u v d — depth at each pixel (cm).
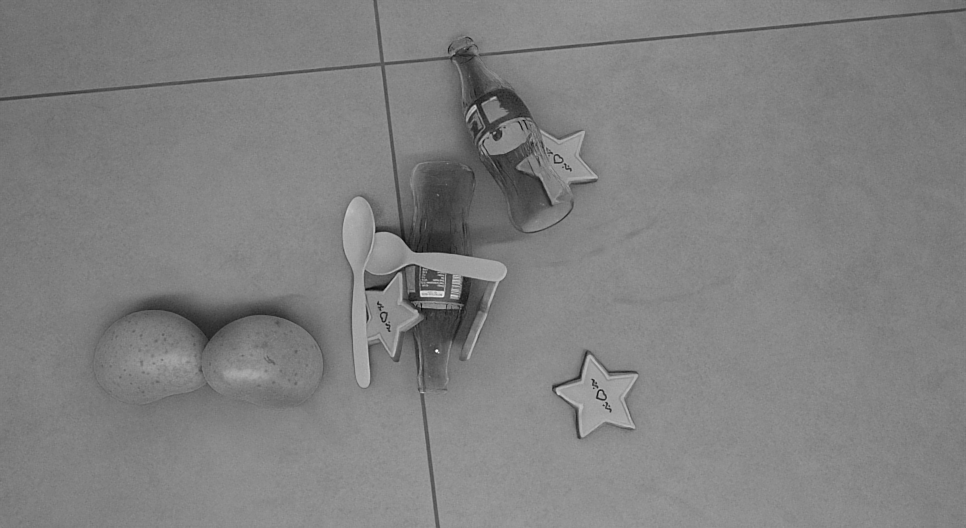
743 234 68.6
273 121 67.9
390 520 62.2
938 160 71.1
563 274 66.9
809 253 68.6
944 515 65.0
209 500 61.7
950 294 68.7
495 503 63.0
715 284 67.6
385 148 68.1
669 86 70.8
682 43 71.7
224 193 66.4
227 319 64.4
